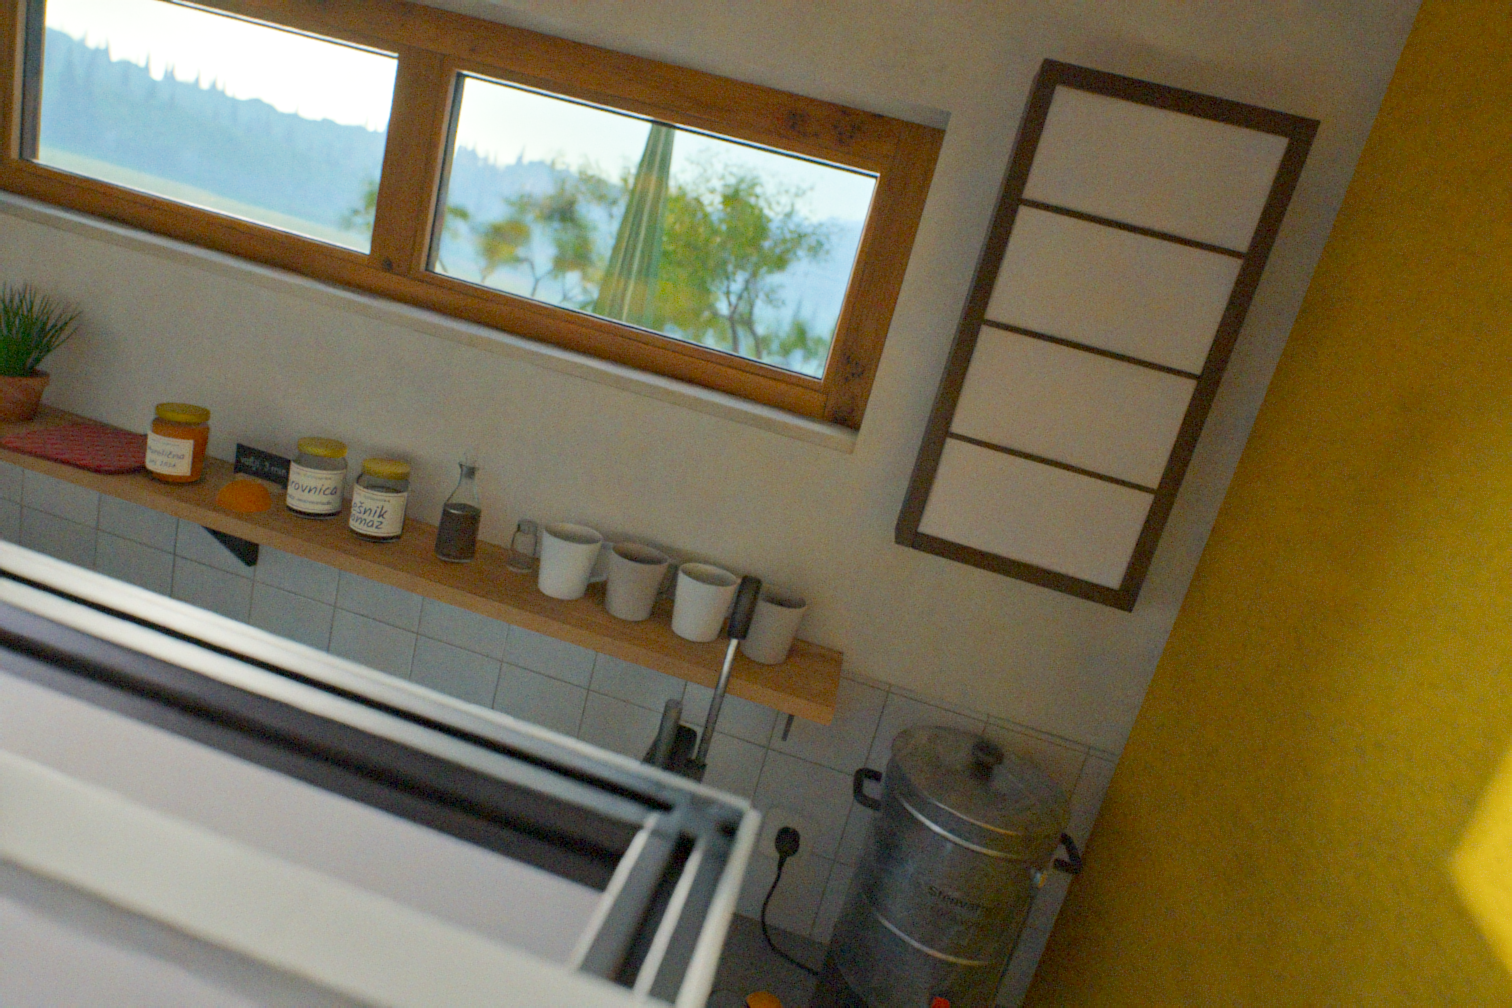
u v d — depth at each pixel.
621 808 0.370
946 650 1.238
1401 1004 0.611
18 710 0.466
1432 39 0.947
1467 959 0.568
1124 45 1.053
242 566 1.395
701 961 0.299
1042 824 0.983
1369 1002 0.641
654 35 1.142
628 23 1.145
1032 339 1.065
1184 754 1.039
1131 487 1.073
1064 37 1.062
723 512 1.254
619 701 1.329
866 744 1.274
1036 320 1.060
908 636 1.244
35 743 0.468
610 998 0.255
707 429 1.234
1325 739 0.781
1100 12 1.051
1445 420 0.744
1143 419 1.062
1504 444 0.668
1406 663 0.706
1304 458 0.961
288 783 0.441
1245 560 1.028
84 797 0.278
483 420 1.289
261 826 0.449
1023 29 1.068
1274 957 0.764
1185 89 1.051
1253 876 0.830
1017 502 1.107
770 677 1.114
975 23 1.076
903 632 1.244
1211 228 1.008
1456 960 0.576
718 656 1.135
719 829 0.377
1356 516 0.833
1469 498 0.689
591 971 0.283
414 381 1.296
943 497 1.121
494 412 1.284
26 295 1.379
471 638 1.351
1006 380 1.080
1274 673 0.896
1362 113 1.025
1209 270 1.017
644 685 1.316
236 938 0.242
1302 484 0.949
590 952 0.290
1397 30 1.003
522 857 0.375
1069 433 1.079
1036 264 1.048
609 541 1.293
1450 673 0.655
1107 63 1.060
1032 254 1.046
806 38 1.112
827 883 1.330
